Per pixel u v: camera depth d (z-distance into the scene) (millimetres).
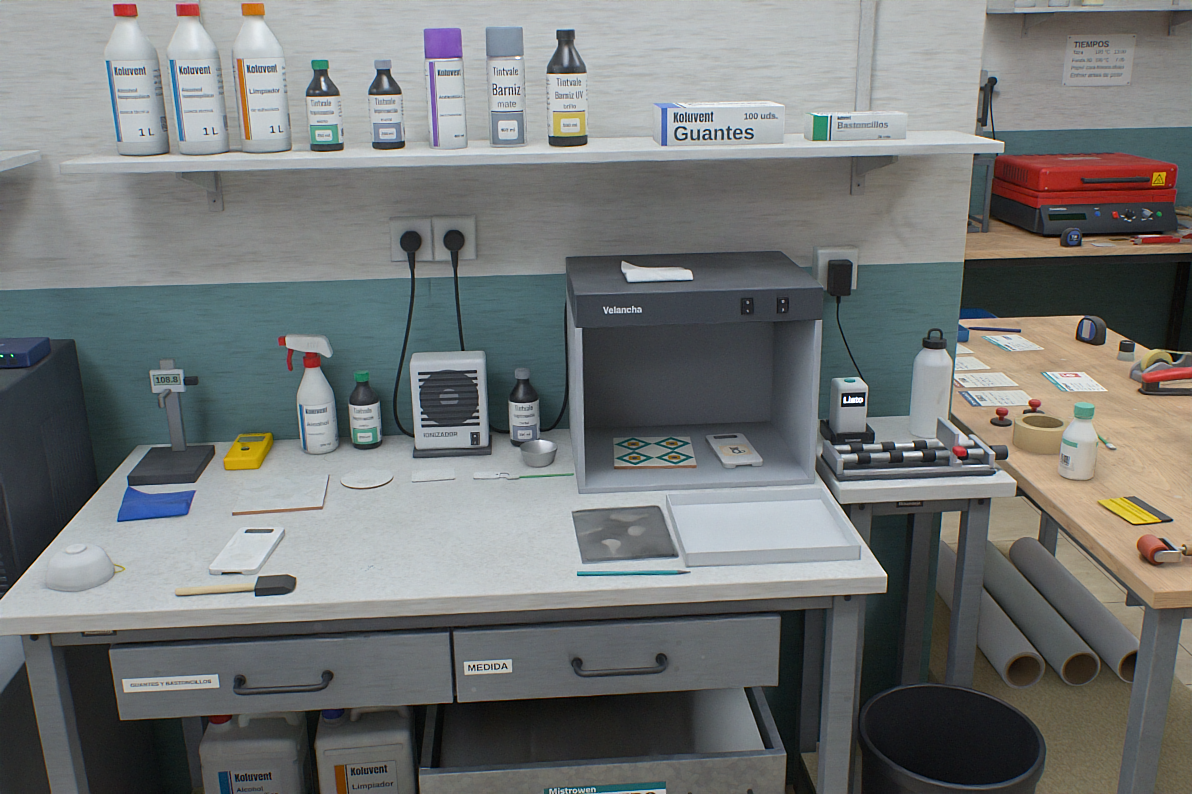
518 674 1720
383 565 1743
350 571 1725
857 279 2274
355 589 1670
